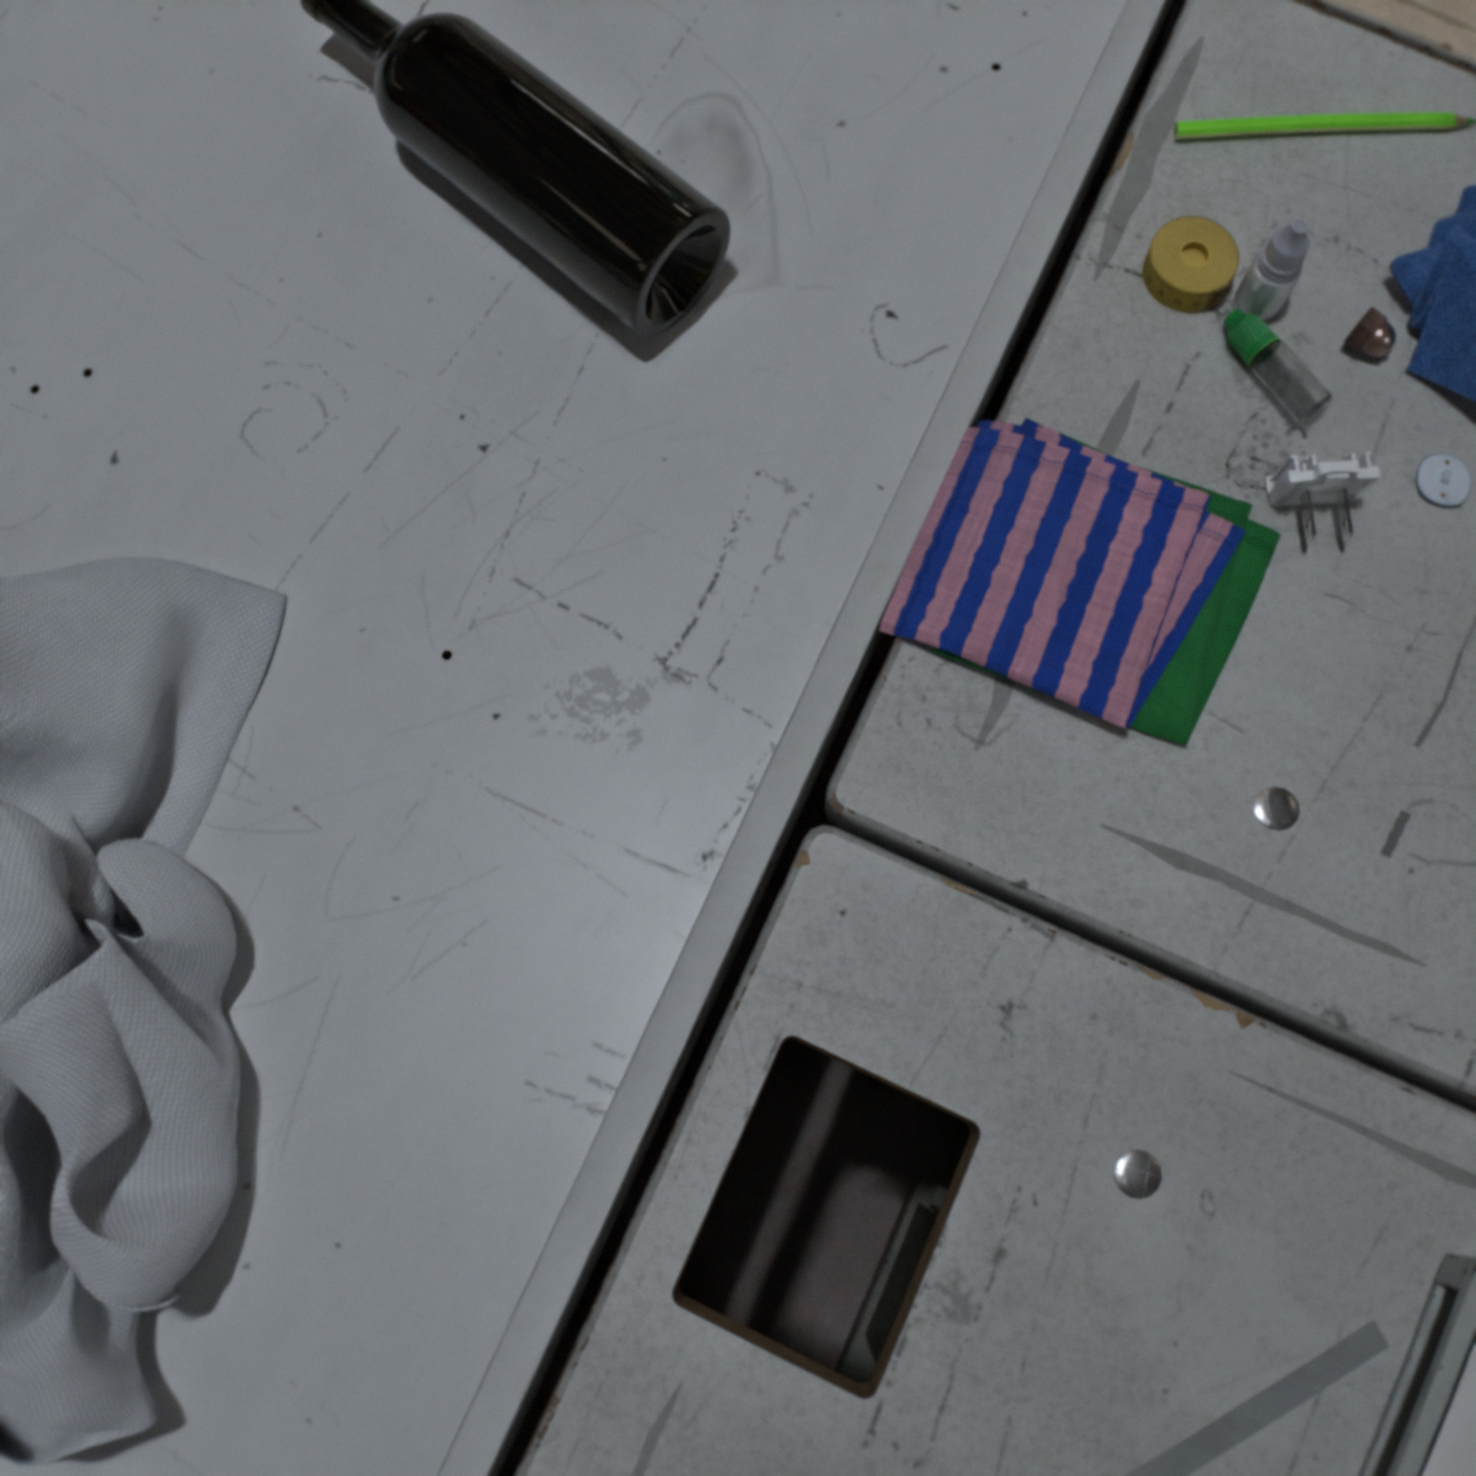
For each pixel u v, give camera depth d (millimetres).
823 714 724
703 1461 634
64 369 803
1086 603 717
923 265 793
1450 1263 629
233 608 750
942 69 825
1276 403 750
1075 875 692
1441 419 743
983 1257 650
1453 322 726
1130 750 706
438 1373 660
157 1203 628
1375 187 780
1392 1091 660
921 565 734
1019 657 702
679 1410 640
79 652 703
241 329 803
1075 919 689
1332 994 672
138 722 703
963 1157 692
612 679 741
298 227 819
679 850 716
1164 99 800
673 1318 650
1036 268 783
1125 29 820
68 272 819
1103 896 689
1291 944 679
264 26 857
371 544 767
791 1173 1416
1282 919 682
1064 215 790
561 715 737
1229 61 805
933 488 753
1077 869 693
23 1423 627
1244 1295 641
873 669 1543
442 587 758
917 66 826
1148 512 728
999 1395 635
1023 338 1635
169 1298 627
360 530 769
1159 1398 632
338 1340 665
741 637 743
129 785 699
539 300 799
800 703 727
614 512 765
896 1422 635
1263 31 810
